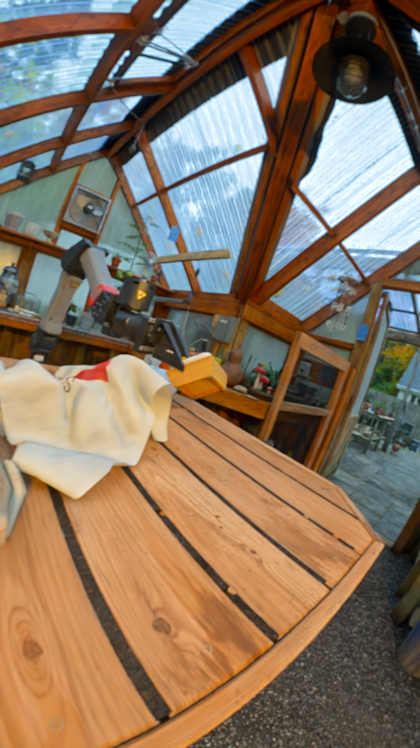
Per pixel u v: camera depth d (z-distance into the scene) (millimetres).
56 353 2521
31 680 78
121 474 306
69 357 2616
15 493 177
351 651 778
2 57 483
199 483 347
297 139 1000
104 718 73
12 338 2216
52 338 789
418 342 3344
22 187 1804
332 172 1289
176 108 1399
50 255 2161
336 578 220
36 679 79
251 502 335
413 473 4344
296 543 268
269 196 1311
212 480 366
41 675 82
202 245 2175
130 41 617
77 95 950
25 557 150
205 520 270
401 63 588
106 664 102
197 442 494
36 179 1846
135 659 110
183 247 2314
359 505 2331
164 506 273
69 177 2005
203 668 114
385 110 914
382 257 1998
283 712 518
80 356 2600
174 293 2835
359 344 2159
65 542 180
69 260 677
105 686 89
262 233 1528
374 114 944
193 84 1189
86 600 138
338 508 381
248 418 2644
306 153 1168
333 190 1403
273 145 1108
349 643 816
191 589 175
